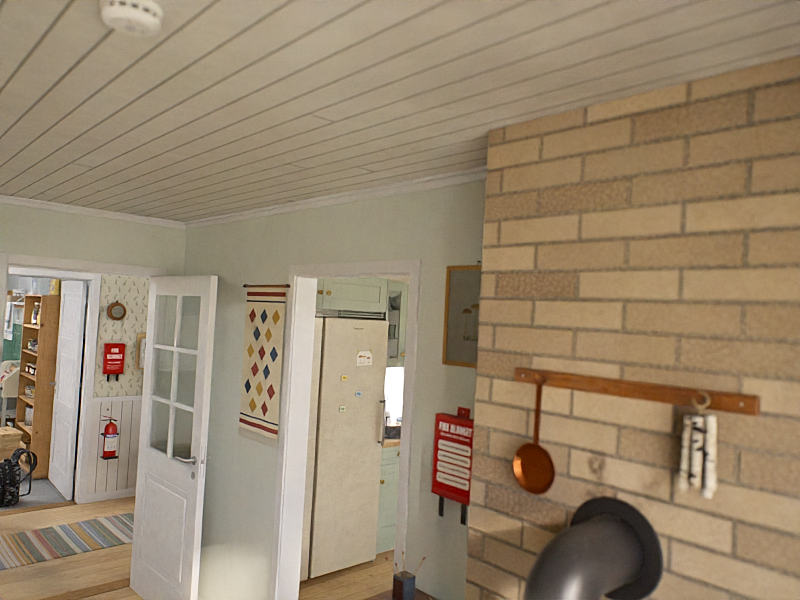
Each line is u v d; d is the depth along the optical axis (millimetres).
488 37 1214
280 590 3114
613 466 1447
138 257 4006
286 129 1908
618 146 1487
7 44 1378
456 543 2248
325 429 4234
